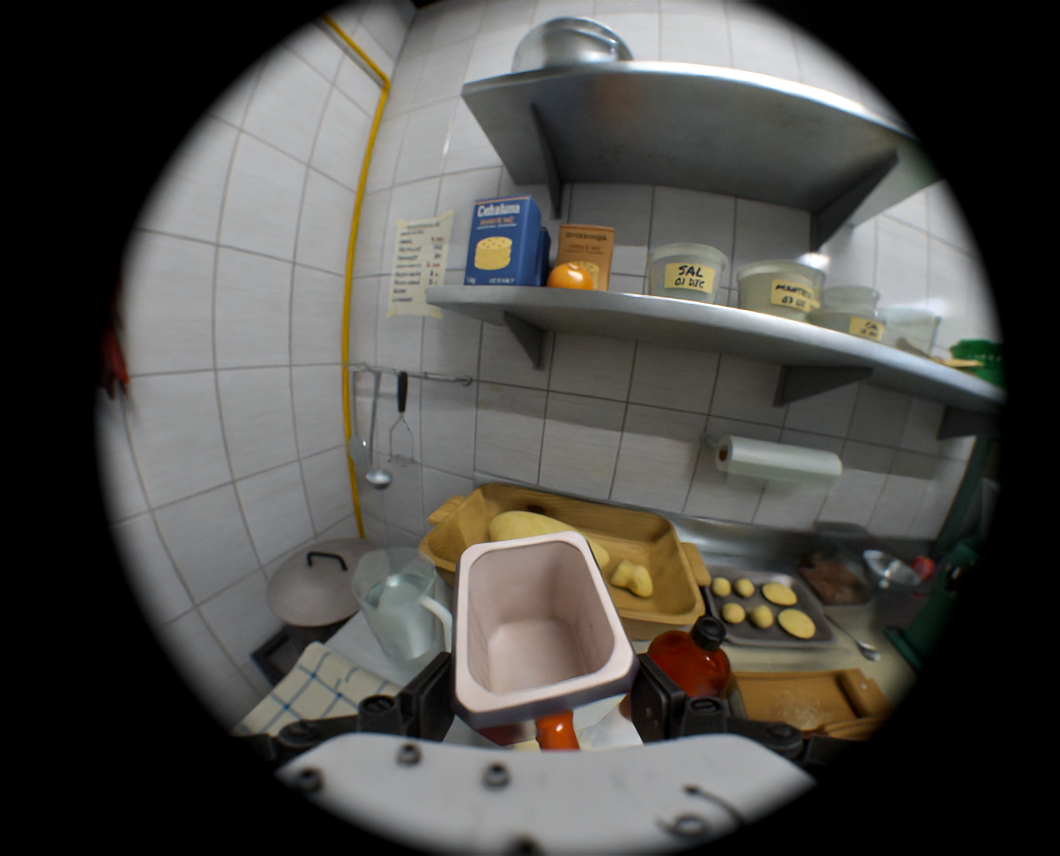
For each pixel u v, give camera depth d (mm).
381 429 803
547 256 518
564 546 139
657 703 61
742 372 532
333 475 792
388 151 625
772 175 359
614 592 451
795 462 446
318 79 380
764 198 431
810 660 284
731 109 255
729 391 546
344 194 616
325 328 691
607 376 607
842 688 180
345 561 553
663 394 584
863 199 279
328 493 775
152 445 290
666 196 498
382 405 784
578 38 251
